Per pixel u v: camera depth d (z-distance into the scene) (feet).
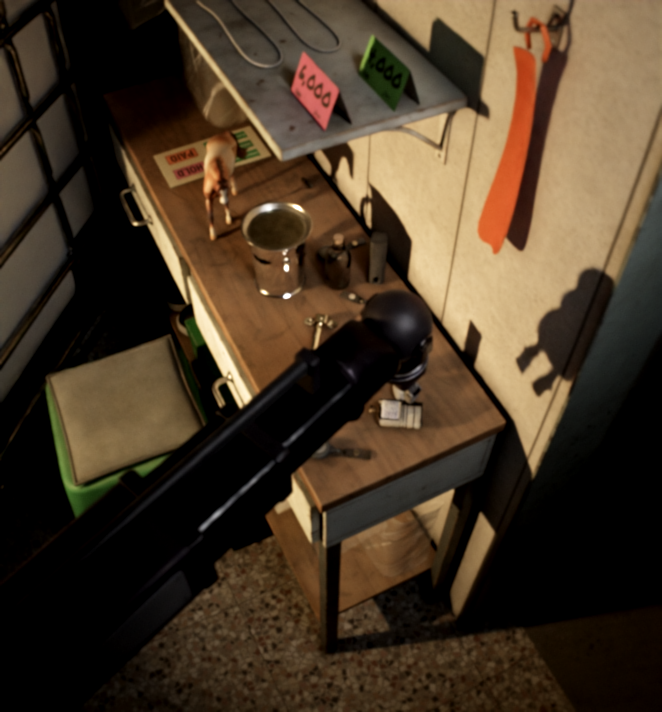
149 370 5.137
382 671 5.347
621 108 2.228
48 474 6.251
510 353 3.455
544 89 2.530
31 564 1.955
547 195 2.758
